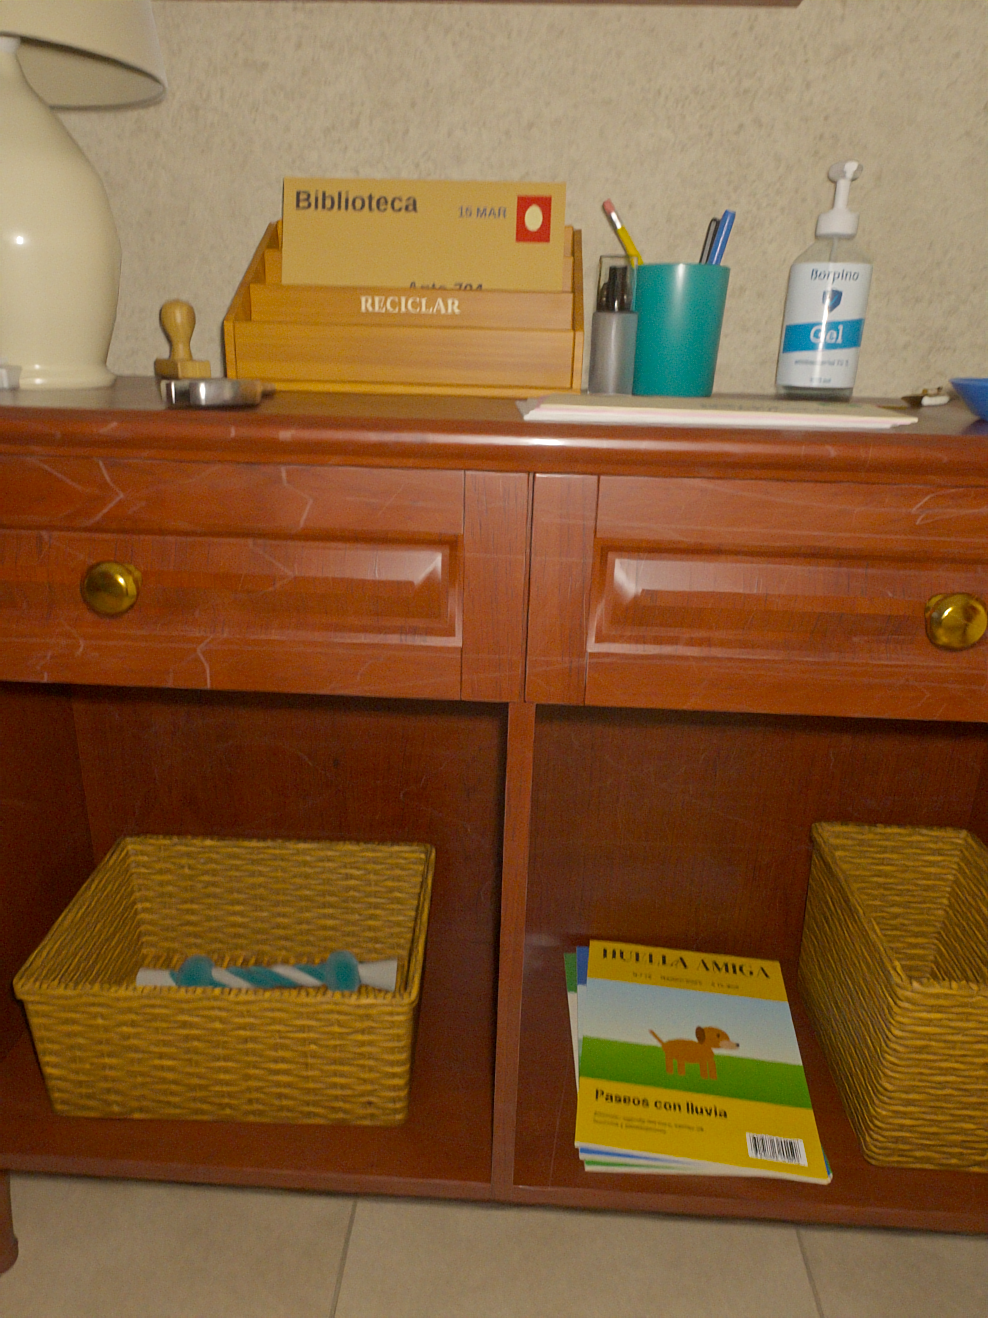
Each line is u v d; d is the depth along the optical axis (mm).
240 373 682
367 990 951
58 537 562
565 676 568
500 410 576
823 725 927
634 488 526
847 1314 828
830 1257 878
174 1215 902
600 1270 860
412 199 728
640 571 548
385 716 948
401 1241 883
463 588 552
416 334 666
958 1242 896
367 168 780
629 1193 742
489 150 771
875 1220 738
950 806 951
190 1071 775
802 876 989
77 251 628
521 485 528
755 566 545
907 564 541
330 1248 874
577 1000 941
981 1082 730
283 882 968
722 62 741
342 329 667
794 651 556
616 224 719
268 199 793
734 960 998
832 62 737
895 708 564
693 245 788
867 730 926
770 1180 756
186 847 956
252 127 774
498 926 1031
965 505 519
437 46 747
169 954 996
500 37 742
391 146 774
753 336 811
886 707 564
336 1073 773
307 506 539
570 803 973
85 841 1005
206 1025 755
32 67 715
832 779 947
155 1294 829
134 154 786
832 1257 878
